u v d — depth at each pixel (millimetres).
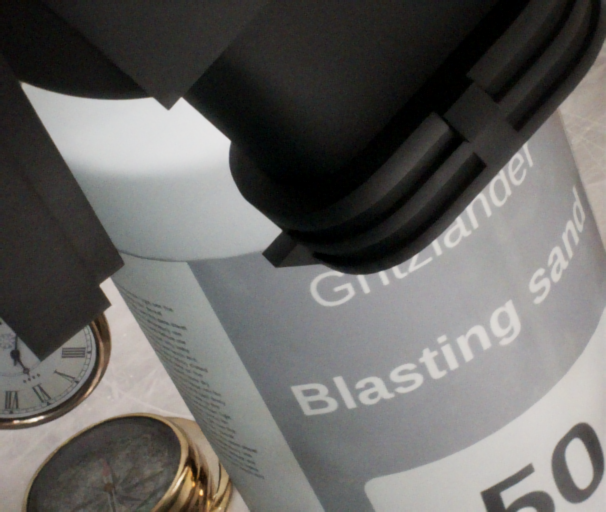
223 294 265
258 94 82
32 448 477
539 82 89
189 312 273
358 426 281
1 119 66
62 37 88
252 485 310
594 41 89
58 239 75
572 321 291
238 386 283
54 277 78
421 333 270
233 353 276
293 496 302
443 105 85
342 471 290
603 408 304
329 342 269
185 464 426
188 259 262
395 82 86
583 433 301
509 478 295
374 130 87
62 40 88
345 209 86
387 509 295
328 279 260
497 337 278
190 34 77
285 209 88
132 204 259
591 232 299
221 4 77
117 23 75
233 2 78
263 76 82
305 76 83
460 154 87
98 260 84
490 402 284
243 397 284
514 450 292
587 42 89
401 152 85
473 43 86
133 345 499
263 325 268
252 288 262
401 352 272
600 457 307
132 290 282
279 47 81
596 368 300
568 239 287
